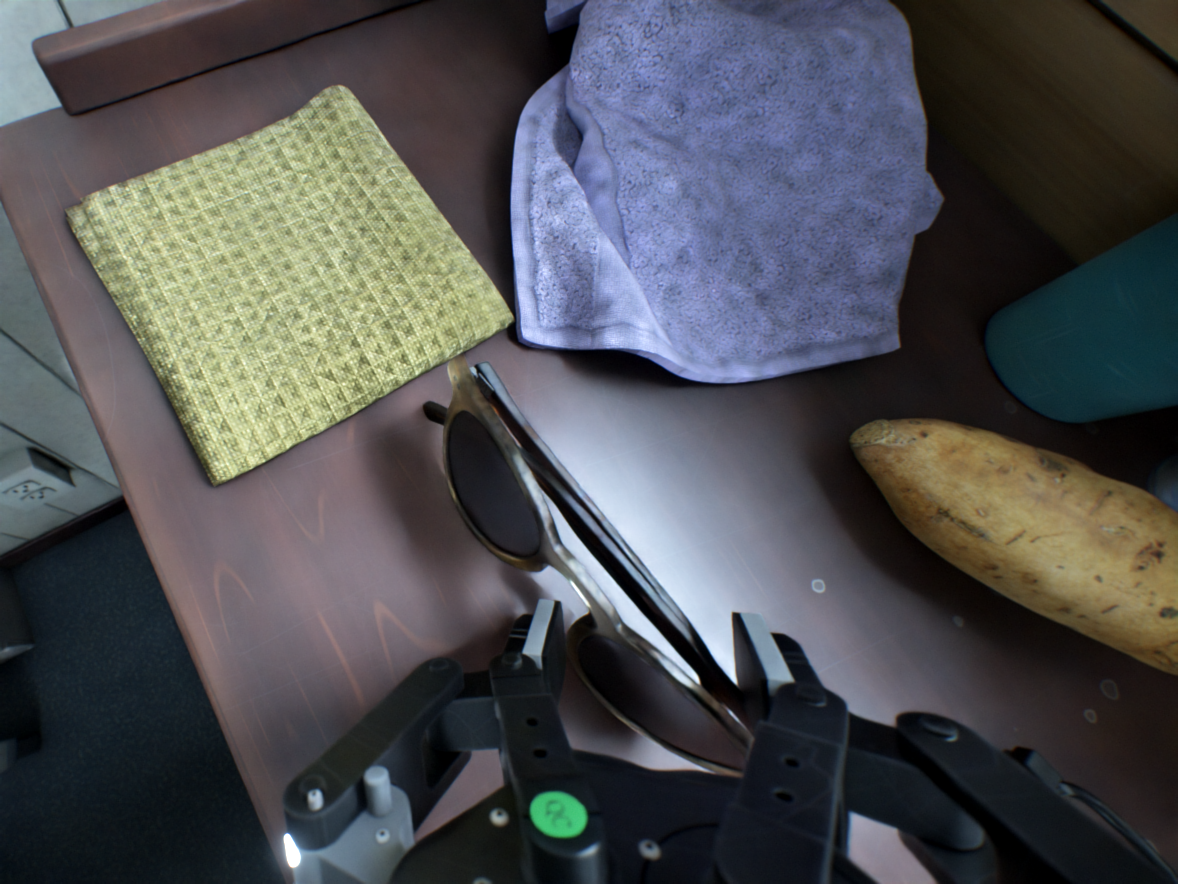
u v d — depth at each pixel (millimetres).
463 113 269
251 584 192
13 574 976
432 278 223
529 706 117
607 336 211
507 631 193
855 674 196
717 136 238
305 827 102
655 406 225
